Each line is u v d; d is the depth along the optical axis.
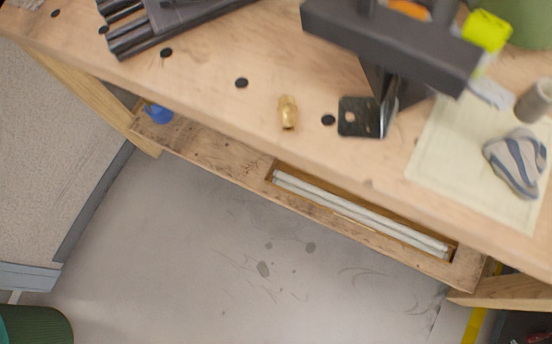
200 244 1.251
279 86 0.400
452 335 1.166
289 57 0.412
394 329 1.172
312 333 1.168
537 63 0.413
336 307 1.192
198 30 0.425
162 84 0.402
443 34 0.199
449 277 0.980
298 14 0.431
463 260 0.993
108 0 0.406
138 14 0.435
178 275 1.220
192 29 0.425
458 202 0.362
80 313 1.176
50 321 1.070
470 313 1.186
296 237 1.259
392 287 1.211
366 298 1.200
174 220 1.275
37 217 1.028
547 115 0.392
